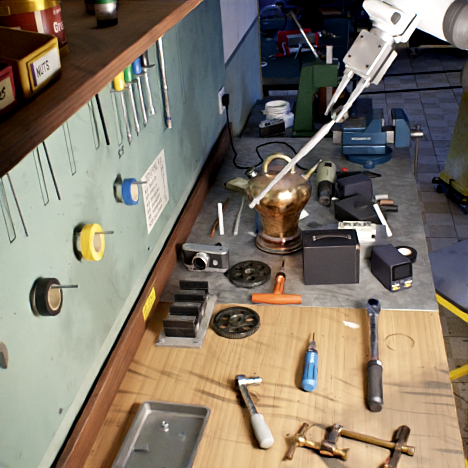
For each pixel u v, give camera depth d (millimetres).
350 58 1340
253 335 1602
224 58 2737
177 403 1375
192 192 2228
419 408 1356
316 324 1625
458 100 5901
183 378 1480
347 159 2517
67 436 1268
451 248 2198
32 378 1081
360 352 1522
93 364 1391
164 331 1621
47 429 1138
